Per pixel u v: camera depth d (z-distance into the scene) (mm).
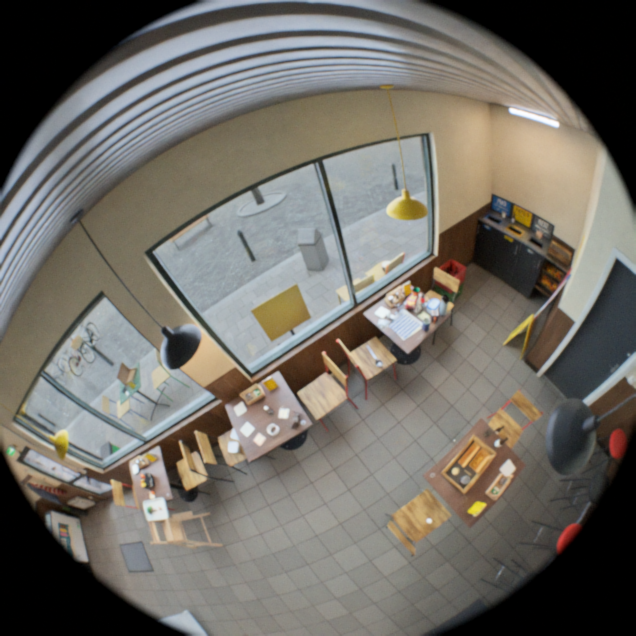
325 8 78
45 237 361
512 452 1254
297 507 2091
